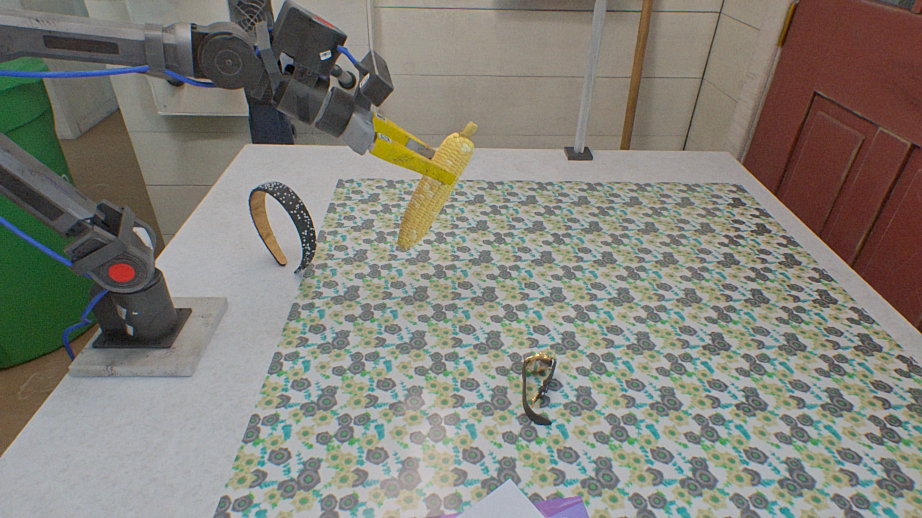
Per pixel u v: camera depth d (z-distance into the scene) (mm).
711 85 1804
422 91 1838
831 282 943
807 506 598
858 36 1197
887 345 815
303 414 681
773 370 766
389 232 1040
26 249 1661
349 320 829
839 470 637
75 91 3321
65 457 626
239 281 904
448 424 674
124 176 2921
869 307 891
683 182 1251
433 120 1894
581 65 1817
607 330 825
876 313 879
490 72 1815
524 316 847
